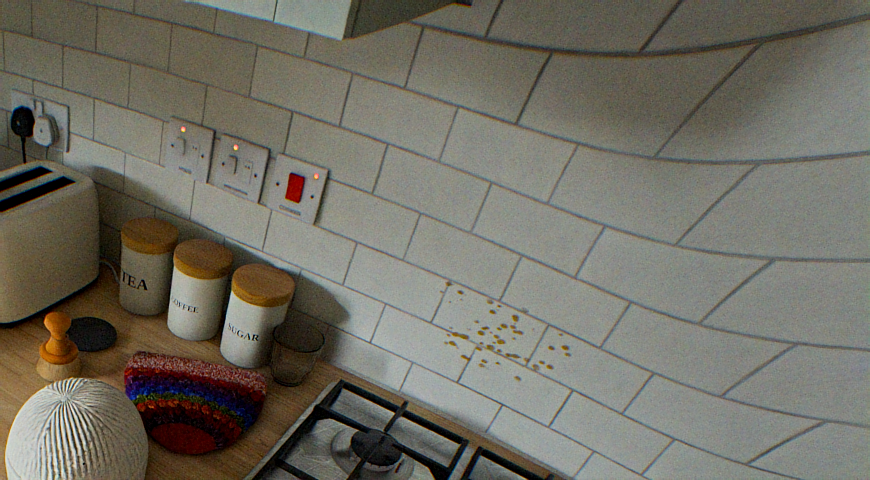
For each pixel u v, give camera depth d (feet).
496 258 2.812
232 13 2.871
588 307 2.676
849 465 2.533
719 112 2.177
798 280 2.298
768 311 2.363
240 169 3.298
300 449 3.134
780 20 2.083
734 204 2.257
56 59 3.601
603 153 2.344
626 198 2.377
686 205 2.304
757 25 2.095
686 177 2.270
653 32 2.159
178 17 3.035
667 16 2.138
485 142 2.563
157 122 3.463
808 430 2.510
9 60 3.801
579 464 3.101
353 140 2.900
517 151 2.508
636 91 2.225
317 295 3.482
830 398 2.438
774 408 2.509
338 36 1.753
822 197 2.195
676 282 2.433
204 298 3.494
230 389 3.207
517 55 2.334
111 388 2.723
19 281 3.455
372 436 3.129
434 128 2.655
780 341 2.395
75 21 3.379
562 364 2.888
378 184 2.950
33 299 3.600
